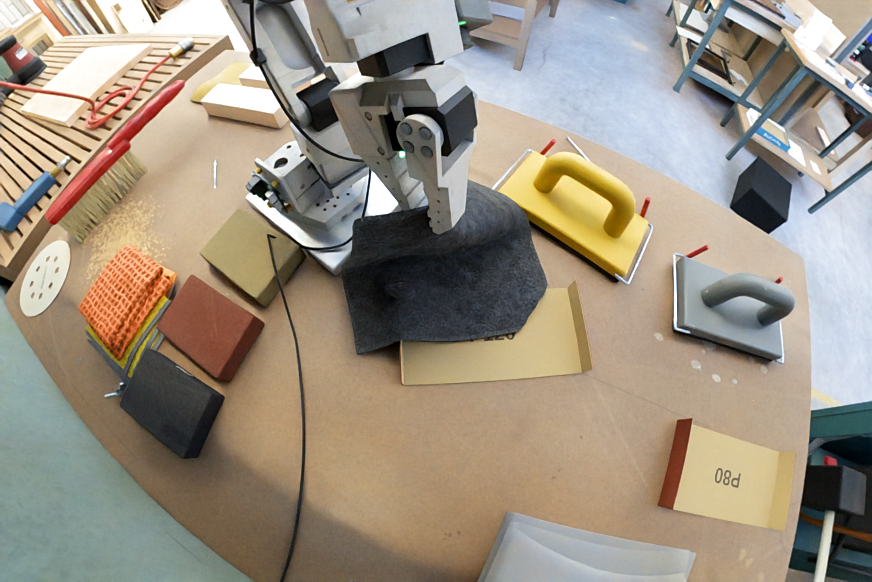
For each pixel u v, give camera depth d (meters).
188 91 0.473
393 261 0.310
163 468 0.243
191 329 0.276
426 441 0.269
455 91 0.140
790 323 0.315
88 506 0.161
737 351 0.301
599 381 0.291
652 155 1.596
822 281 1.312
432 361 0.296
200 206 0.364
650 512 0.239
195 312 0.283
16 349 0.248
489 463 0.262
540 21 2.204
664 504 0.233
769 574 0.197
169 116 0.445
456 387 0.288
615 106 1.758
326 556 0.225
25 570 0.085
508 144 0.408
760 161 1.403
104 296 0.278
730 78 1.689
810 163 1.424
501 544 0.208
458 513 0.244
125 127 0.339
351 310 0.305
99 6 1.855
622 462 0.260
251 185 0.266
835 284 1.308
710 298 0.292
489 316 0.308
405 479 0.255
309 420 0.273
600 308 0.320
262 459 0.256
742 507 0.231
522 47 1.699
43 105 0.489
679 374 0.292
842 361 1.114
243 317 0.283
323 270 0.331
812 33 0.989
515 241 0.344
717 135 1.741
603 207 0.345
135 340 0.275
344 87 0.148
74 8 1.765
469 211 0.271
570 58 1.966
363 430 0.271
